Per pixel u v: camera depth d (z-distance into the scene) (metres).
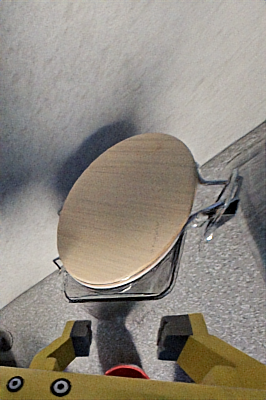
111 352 0.363
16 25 0.117
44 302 0.429
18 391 0.068
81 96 0.157
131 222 0.127
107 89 0.158
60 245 0.157
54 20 0.119
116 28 0.130
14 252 0.313
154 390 0.051
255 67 0.177
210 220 0.123
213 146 0.243
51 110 0.160
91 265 0.145
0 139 0.167
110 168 0.130
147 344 0.328
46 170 0.205
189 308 0.291
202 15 0.137
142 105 0.177
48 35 0.124
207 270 0.274
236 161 0.244
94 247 0.142
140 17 0.129
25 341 0.473
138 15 0.128
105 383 0.058
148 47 0.143
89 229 0.142
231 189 0.102
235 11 0.140
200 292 0.282
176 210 0.114
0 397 0.069
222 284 0.268
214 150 0.249
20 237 0.286
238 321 0.264
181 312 0.297
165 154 0.113
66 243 0.154
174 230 0.116
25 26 0.118
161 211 0.118
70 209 0.148
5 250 0.302
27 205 0.238
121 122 0.184
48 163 0.199
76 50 0.133
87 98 0.160
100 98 0.162
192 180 0.108
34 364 0.085
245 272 0.254
